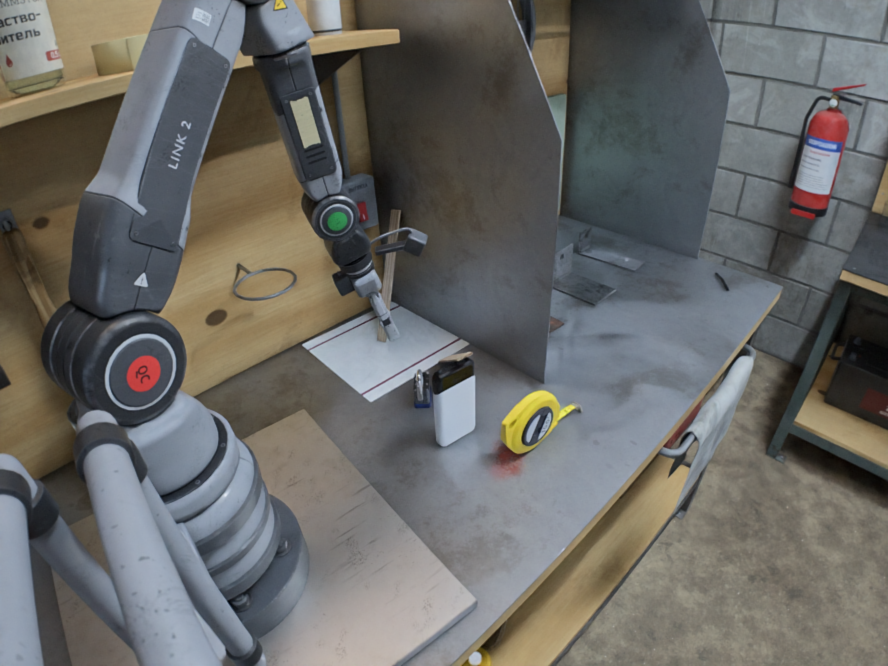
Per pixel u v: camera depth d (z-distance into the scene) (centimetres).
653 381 89.7
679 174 121.3
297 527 61.0
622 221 139.2
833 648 119.4
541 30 117.6
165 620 11.2
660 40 109.5
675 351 96.5
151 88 36.2
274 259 92.9
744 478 172.8
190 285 83.2
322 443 78.9
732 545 151.4
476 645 55.9
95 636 52.6
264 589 54.2
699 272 121.9
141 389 39.1
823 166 166.4
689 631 130.4
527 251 80.1
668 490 148.1
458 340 102.7
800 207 178.4
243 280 83.6
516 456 77.2
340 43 66.5
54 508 19.9
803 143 181.6
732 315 105.8
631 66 117.6
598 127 131.8
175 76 36.4
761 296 111.7
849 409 166.6
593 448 77.7
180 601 12.0
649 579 145.1
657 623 133.5
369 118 93.9
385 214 103.6
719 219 221.3
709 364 92.7
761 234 209.8
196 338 87.7
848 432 160.1
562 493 71.1
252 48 45.0
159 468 42.1
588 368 93.7
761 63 179.3
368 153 98.2
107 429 18.6
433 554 62.4
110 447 17.9
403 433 82.4
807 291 204.5
